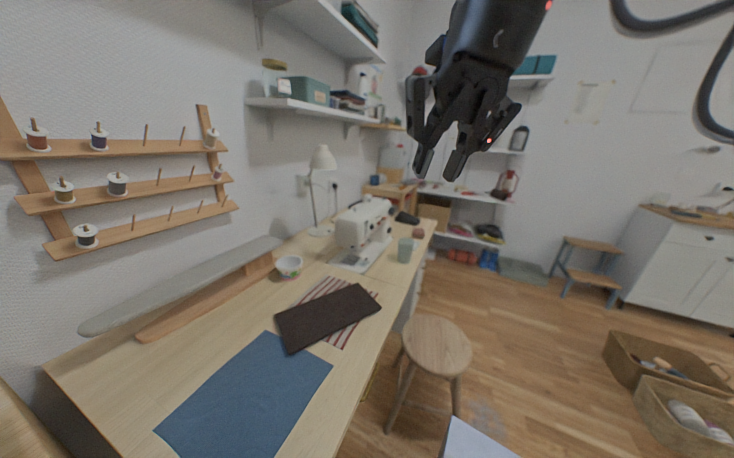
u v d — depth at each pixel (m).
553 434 1.004
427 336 0.937
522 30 0.172
